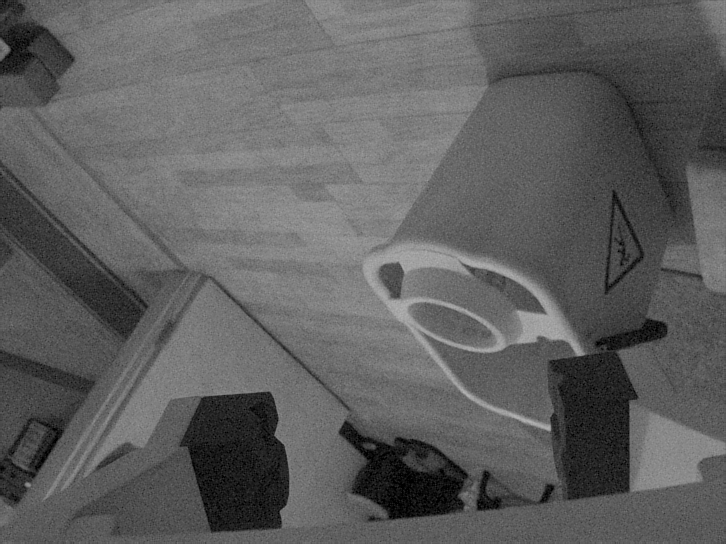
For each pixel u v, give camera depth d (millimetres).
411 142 1777
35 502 2616
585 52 1344
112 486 100
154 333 2864
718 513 65
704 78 1260
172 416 118
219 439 110
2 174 3119
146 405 2755
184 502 109
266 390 3099
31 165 2909
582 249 1258
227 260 2750
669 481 99
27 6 2037
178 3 1749
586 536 66
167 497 106
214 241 2676
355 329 2713
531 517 71
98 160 2597
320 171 2041
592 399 105
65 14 1987
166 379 2809
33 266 3964
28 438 5186
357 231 2194
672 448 97
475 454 3148
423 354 2624
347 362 2983
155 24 1852
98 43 2029
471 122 1430
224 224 2538
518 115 1371
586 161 1278
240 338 3018
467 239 1208
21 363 6210
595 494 108
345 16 1551
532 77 1439
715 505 66
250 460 110
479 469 3269
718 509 65
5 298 4858
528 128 1333
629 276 1389
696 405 98
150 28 1874
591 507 70
